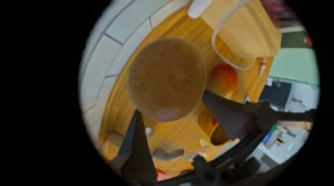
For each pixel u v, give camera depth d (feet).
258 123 0.173
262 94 5.884
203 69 0.244
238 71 1.242
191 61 0.215
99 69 0.258
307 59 1.159
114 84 0.552
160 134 0.964
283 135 4.384
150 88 0.193
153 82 0.192
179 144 1.093
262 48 0.700
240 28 0.696
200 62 0.237
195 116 1.101
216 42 1.029
